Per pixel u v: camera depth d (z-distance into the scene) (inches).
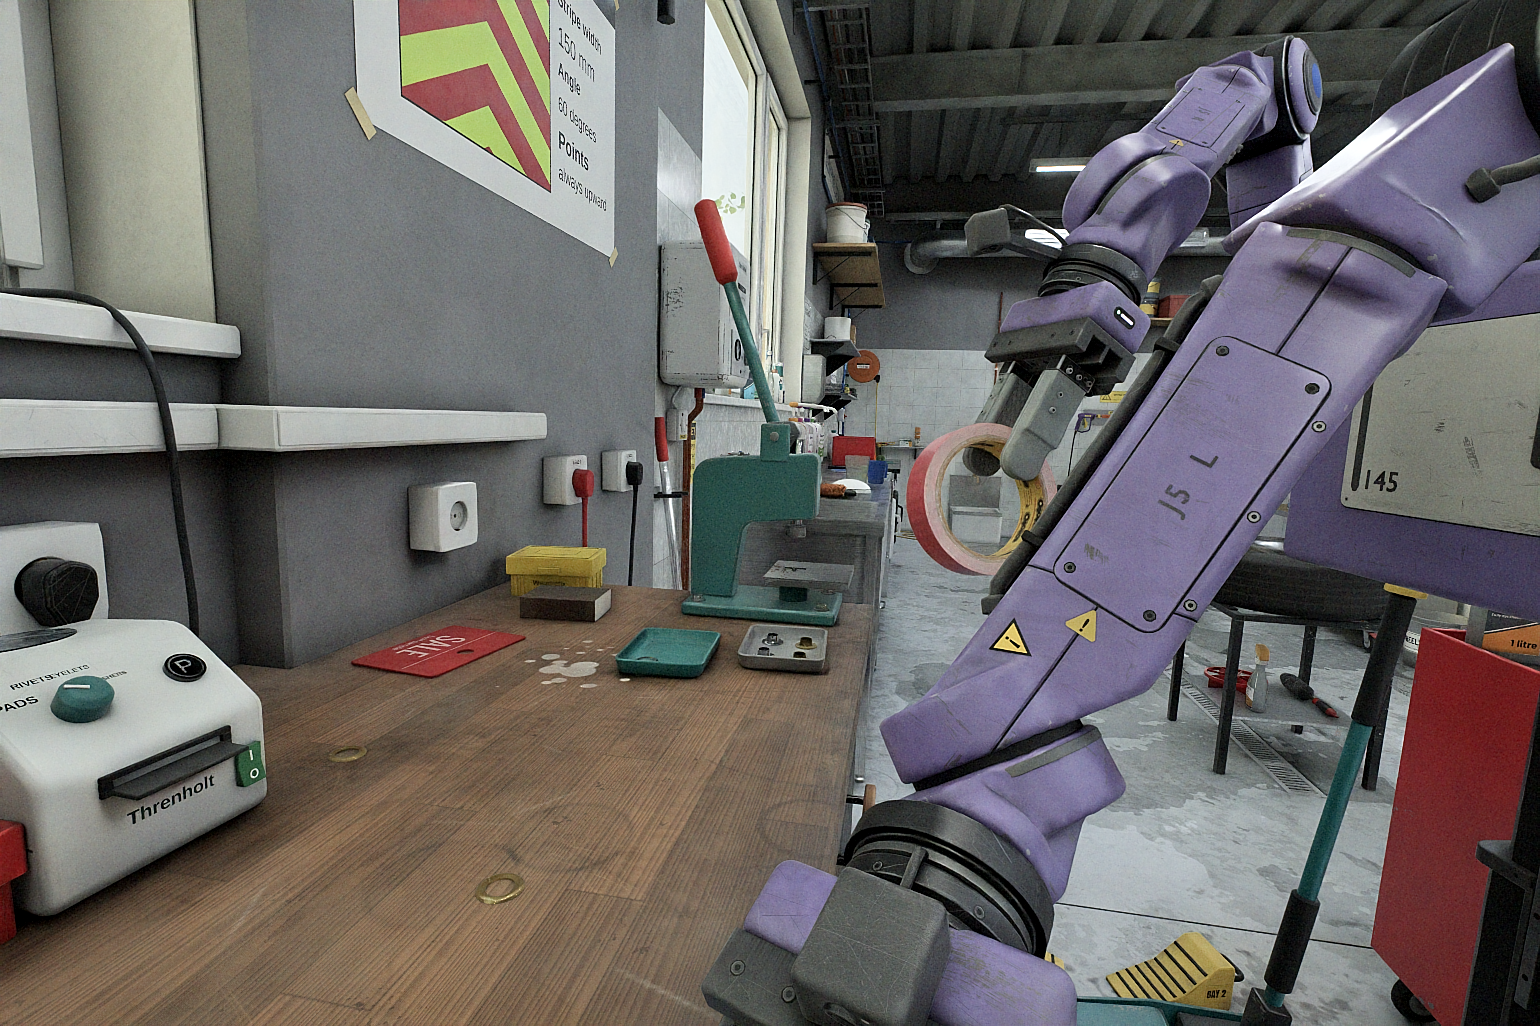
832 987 7.26
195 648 18.66
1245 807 94.55
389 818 18.94
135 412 23.10
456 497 36.89
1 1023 12.41
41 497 22.62
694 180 86.86
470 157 39.25
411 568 36.49
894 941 7.53
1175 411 10.70
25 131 26.11
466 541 37.97
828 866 17.57
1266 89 23.93
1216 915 73.23
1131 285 19.33
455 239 38.46
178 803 16.80
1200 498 10.35
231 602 29.32
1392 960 59.86
